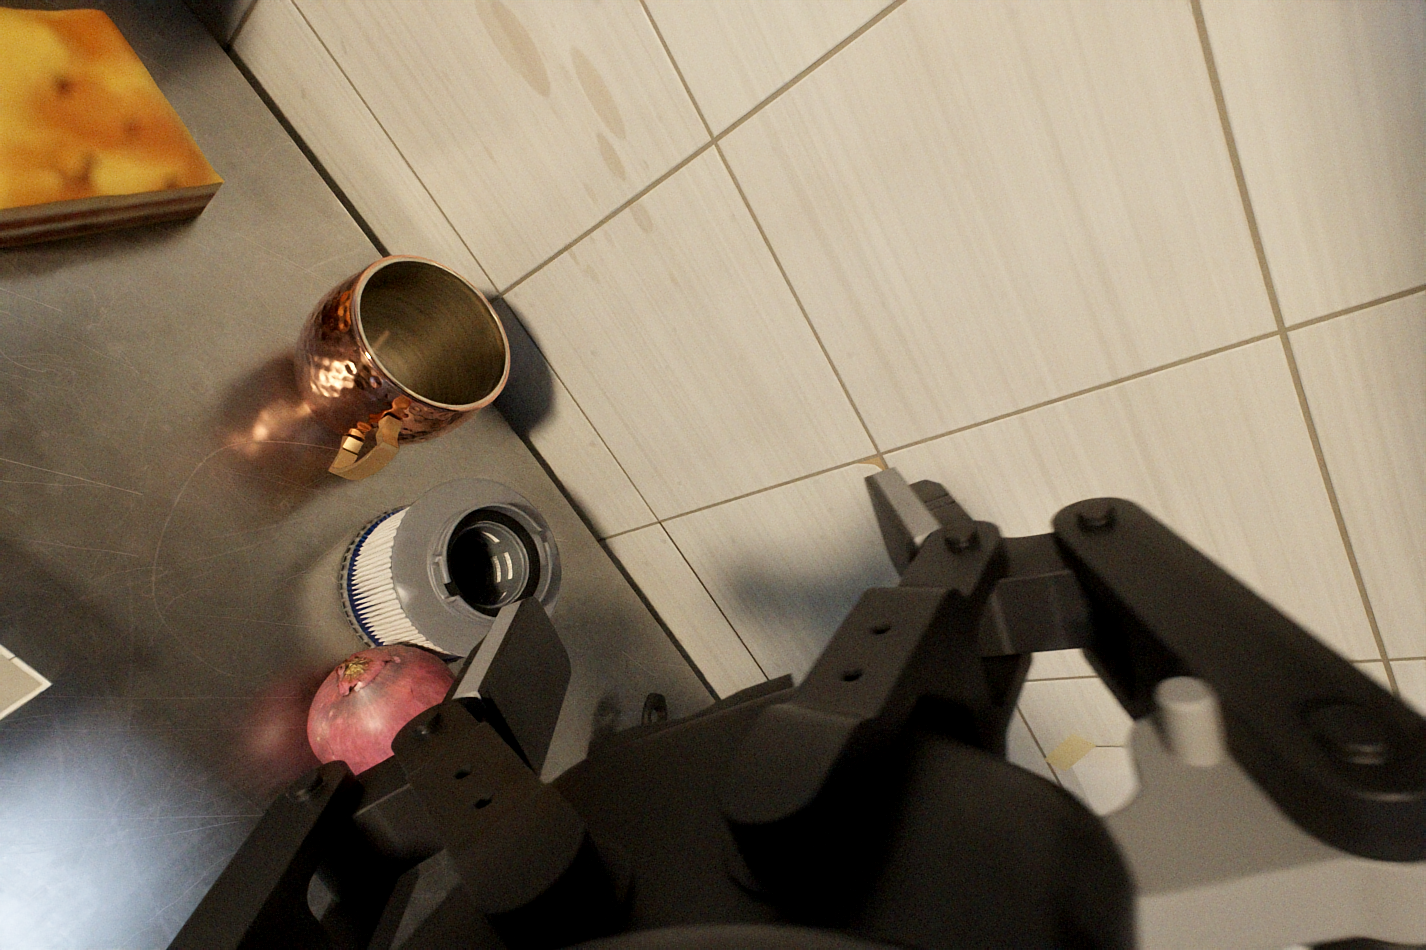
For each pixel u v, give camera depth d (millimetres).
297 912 102
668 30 362
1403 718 65
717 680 668
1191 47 290
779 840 68
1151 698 92
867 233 378
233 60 483
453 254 501
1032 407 397
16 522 339
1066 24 300
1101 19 295
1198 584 88
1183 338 348
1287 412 349
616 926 74
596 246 449
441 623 403
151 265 399
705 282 433
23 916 317
